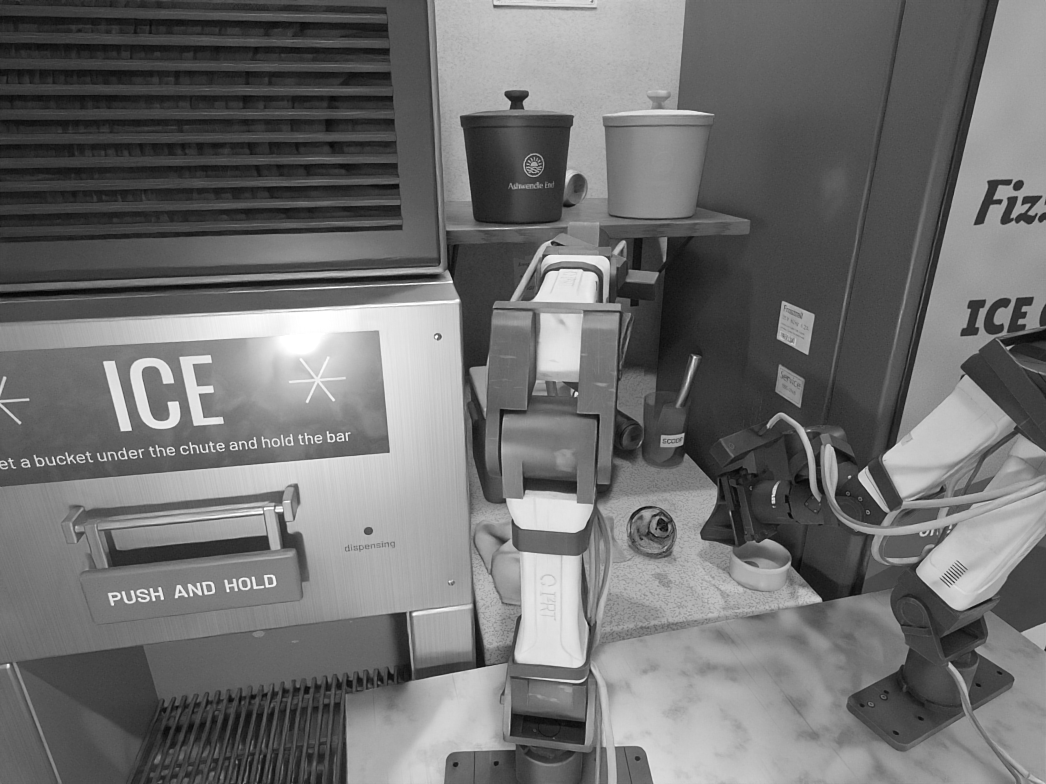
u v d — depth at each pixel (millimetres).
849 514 755
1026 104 713
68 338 585
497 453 470
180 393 621
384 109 641
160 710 1039
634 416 1543
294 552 669
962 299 790
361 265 694
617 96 1349
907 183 762
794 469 821
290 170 648
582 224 744
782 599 942
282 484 674
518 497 486
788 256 999
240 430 645
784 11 962
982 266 778
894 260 791
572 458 463
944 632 681
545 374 507
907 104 753
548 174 1007
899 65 760
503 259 1430
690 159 1040
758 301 1092
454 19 1244
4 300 647
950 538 668
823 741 691
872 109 805
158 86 598
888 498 705
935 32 708
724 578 986
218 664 1056
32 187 607
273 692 1096
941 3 697
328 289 683
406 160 664
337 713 1110
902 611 713
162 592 655
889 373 818
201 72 604
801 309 976
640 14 1300
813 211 932
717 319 1237
